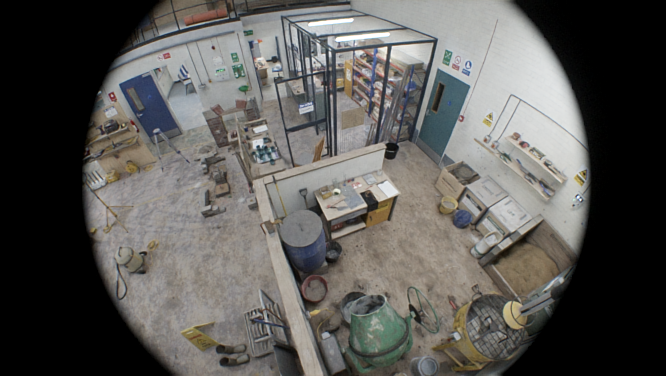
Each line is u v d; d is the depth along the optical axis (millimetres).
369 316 2018
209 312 3134
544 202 3066
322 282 3351
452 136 4529
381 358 1888
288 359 2381
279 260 2319
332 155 5396
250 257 3763
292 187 3374
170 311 3101
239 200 4615
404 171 5123
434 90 4581
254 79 6274
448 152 4778
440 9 3677
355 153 3477
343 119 4536
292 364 2470
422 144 5523
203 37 4970
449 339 2183
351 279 3497
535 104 2790
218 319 3072
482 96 3581
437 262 3645
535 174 3105
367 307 2441
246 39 5929
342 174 3635
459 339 2138
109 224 4158
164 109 5651
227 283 3451
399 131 5501
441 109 4578
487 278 3407
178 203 4575
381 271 3574
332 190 3644
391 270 3581
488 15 2914
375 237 3994
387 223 4188
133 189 4870
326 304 3246
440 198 4553
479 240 3886
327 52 3682
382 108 4695
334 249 3825
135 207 4498
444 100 4419
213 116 5195
